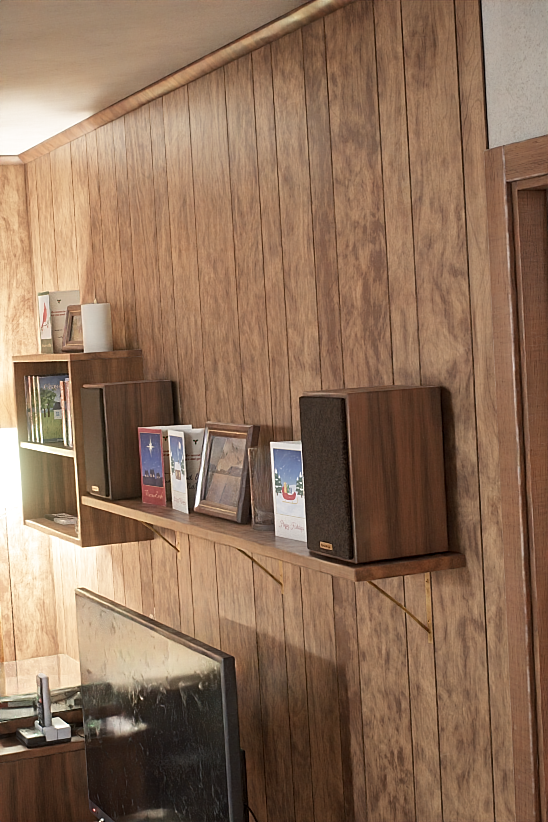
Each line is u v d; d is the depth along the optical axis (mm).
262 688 3261
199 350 3457
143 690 3179
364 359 2705
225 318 3297
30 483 4311
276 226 3013
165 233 3607
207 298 3387
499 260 2261
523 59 2184
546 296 2253
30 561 4788
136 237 3805
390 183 2567
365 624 2780
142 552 3949
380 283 2628
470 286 2355
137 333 3856
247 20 2879
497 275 2269
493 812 2408
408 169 2507
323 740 2990
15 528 4764
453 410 2431
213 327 3367
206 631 3553
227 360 3305
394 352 2600
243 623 3334
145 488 3453
